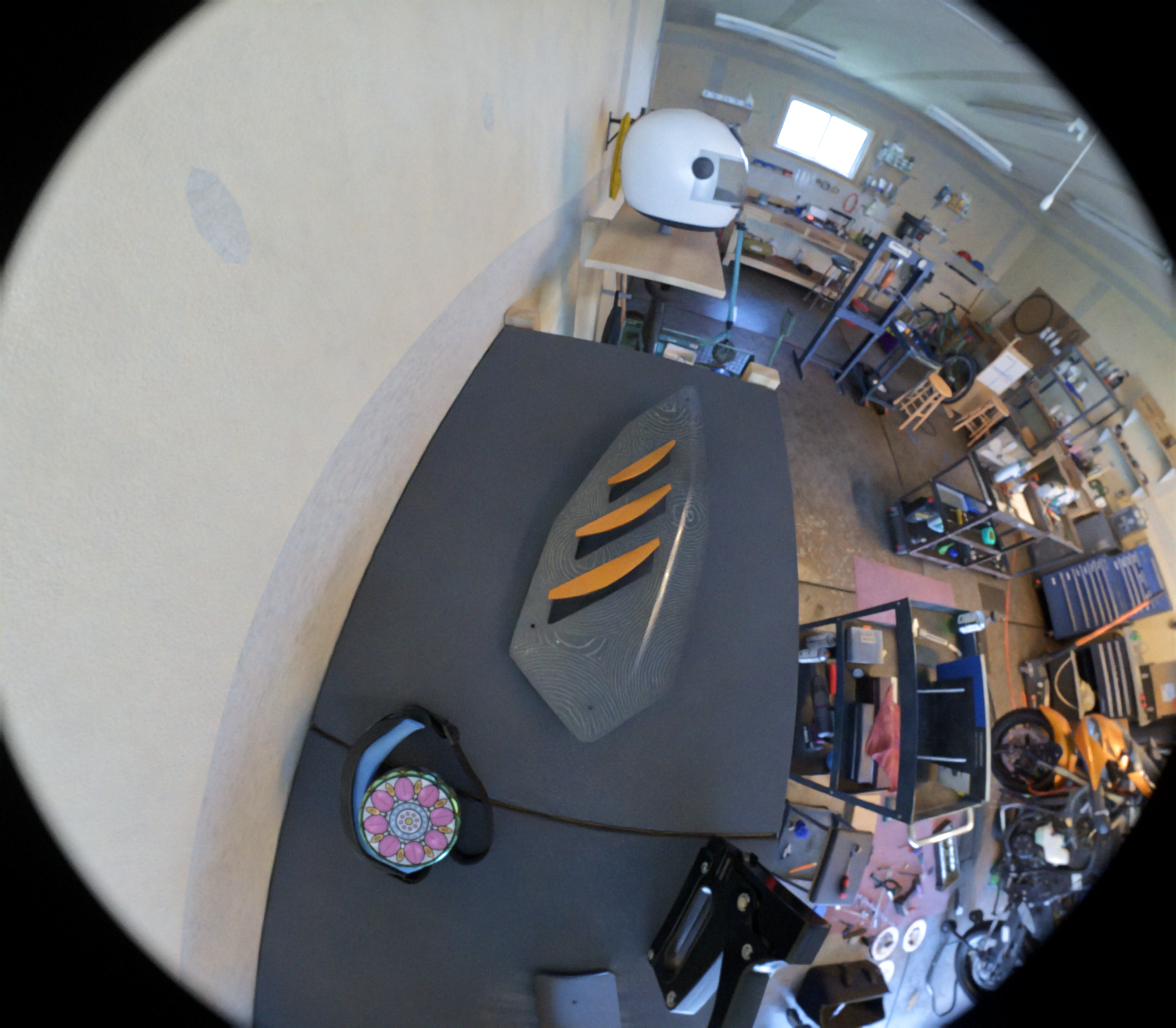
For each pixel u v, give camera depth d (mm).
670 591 343
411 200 245
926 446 2563
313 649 274
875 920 782
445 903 196
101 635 79
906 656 805
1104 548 1241
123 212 50
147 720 99
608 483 402
